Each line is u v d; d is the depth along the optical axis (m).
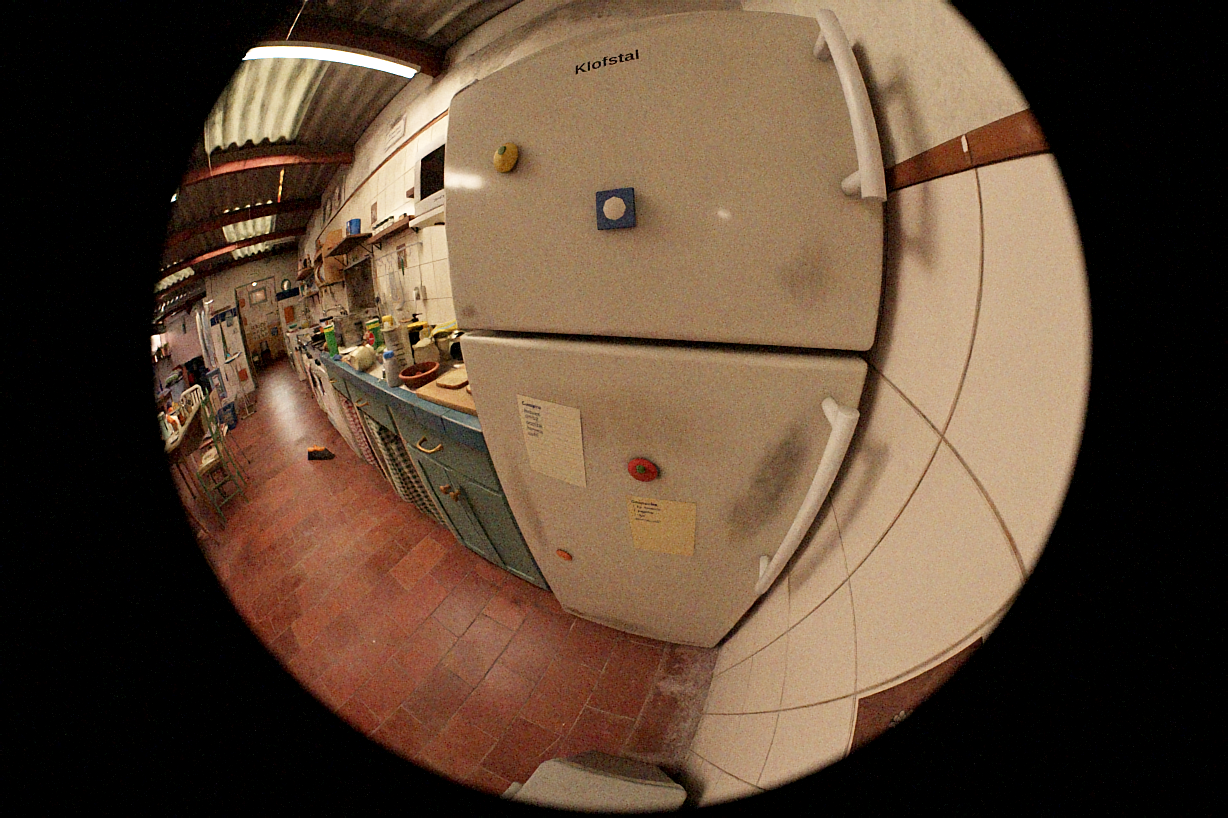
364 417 1.032
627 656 0.548
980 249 0.070
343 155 1.270
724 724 0.158
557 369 0.343
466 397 0.607
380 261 1.468
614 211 0.252
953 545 0.055
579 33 0.669
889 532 0.138
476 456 0.574
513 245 0.313
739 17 0.143
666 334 0.284
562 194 0.274
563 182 0.270
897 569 0.102
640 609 0.509
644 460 0.332
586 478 0.388
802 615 0.218
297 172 1.122
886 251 0.209
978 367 0.079
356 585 0.538
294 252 2.844
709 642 0.505
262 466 0.836
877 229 0.178
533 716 0.274
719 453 0.302
